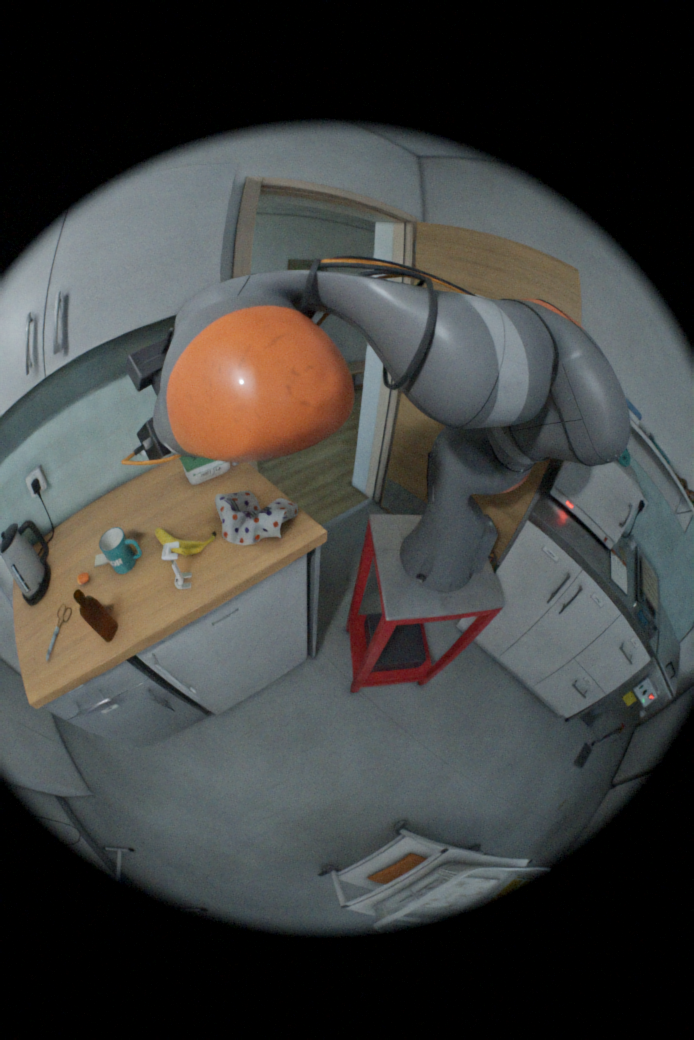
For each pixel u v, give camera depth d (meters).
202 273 0.422
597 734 0.691
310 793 0.923
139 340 0.647
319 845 0.660
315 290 0.179
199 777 0.906
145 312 0.407
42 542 0.559
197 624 0.693
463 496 0.644
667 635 0.384
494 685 1.298
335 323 2.972
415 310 0.162
